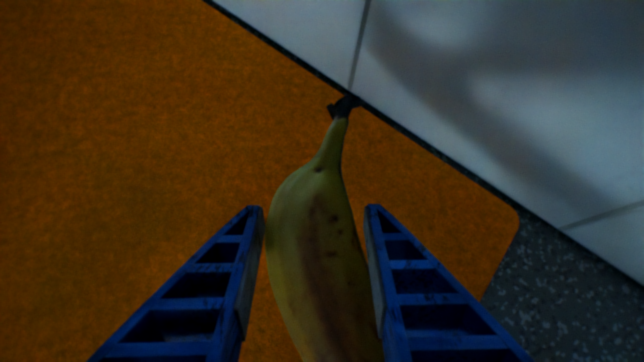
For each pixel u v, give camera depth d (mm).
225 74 213
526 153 167
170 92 205
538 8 114
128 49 213
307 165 125
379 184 196
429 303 87
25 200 176
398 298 88
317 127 205
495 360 80
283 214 115
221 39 222
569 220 185
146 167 188
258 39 224
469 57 145
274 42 227
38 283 164
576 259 193
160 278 169
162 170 188
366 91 206
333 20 177
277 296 115
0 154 183
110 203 179
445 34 143
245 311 95
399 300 88
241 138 199
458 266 183
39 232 171
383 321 91
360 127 208
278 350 162
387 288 91
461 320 91
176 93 205
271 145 199
